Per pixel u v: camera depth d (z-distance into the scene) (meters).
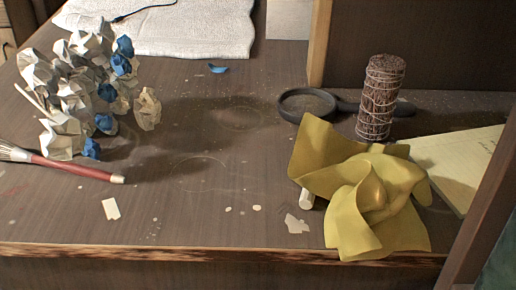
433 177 0.477
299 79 0.669
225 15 0.864
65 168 0.477
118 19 0.820
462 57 0.612
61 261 0.443
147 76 0.669
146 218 0.434
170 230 0.422
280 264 0.439
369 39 0.599
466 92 0.642
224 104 0.608
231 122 0.572
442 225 0.432
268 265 0.441
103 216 0.436
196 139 0.541
